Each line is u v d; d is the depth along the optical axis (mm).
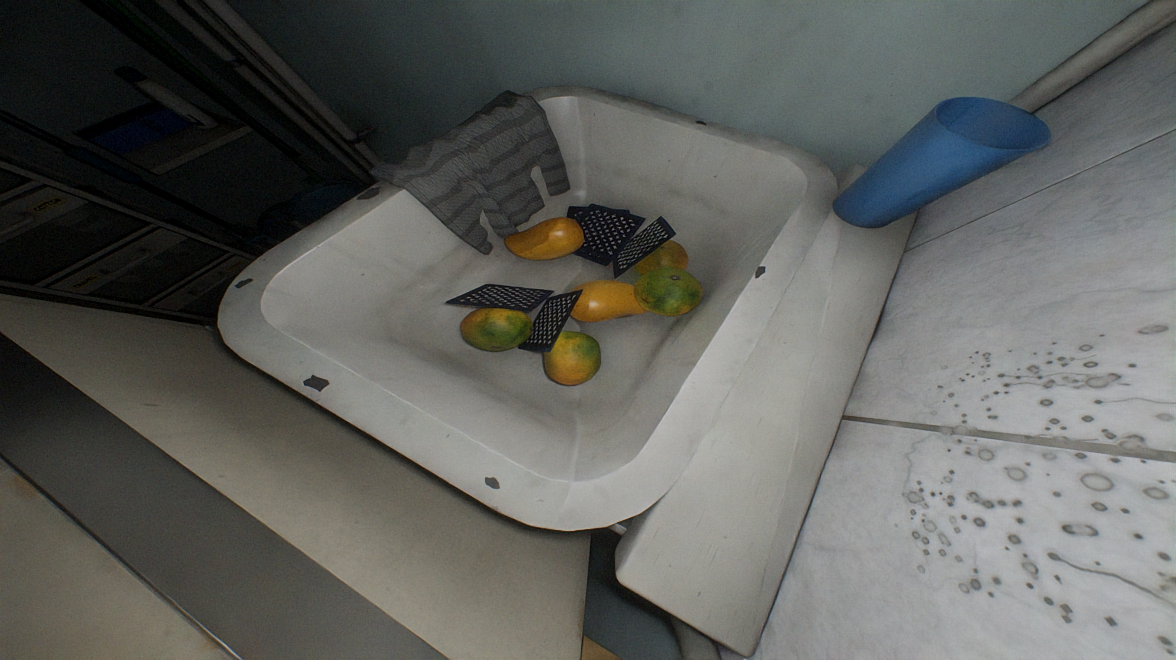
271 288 234
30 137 741
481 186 332
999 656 87
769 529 169
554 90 359
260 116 1030
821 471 184
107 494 116
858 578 131
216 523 125
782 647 140
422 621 128
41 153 764
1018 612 89
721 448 188
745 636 150
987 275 174
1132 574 78
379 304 326
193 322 1024
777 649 141
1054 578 88
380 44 493
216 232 1119
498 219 385
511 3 342
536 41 370
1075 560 87
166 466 139
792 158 313
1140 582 76
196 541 115
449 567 162
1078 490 95
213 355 264
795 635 138
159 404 178
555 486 177
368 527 162
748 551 165
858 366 213
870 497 150
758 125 345
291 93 704
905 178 216
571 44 355
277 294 238
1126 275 119
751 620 152
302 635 102
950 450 131
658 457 184
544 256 410
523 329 336
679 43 305
